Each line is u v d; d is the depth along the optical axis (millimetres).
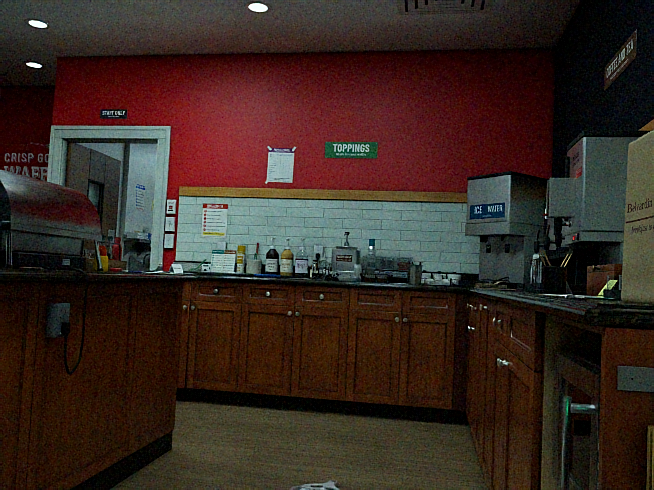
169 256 5033
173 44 4905
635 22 2762
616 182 2122
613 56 3087
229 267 4840
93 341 2376
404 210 4723
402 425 3919
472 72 4707
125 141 5244
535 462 1495
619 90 2966
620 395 916
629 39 2829
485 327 2787
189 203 5025
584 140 2151
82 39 4888
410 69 4790
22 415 1959
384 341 4086
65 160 5308
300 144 4904
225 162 5002
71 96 5279
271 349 4214
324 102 4892
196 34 4676
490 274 4260
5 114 6262
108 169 5909
